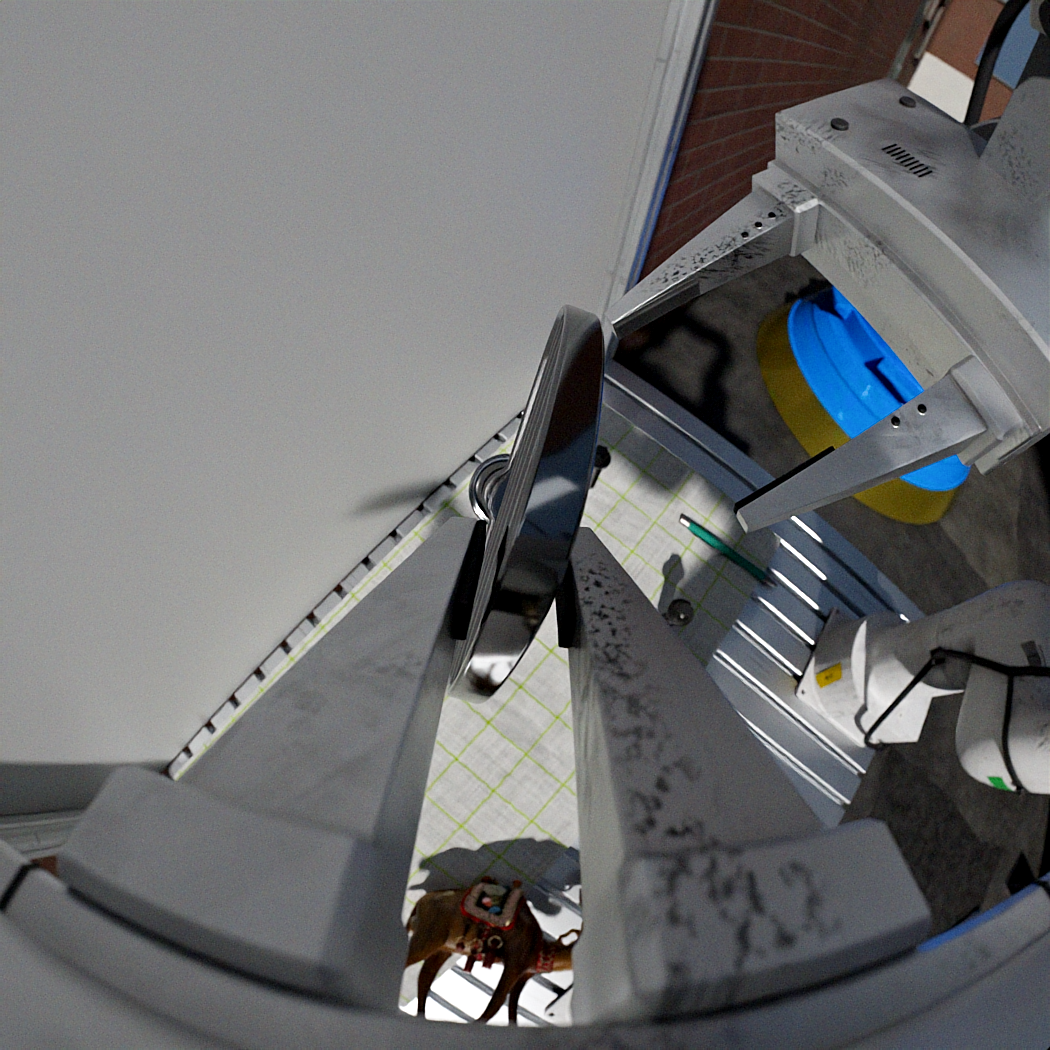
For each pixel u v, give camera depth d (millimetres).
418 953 272
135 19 59
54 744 211
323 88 133
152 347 158
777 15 552
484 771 404
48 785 216
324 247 201
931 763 1047
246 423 237
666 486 539
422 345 327
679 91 268
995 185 69
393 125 173
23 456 126
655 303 132
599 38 205
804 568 509
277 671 425
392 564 480
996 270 69
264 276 184
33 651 171
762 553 512
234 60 97
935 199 78
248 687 416
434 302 303
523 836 380
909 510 1366
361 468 370
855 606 494
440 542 83
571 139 274
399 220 225
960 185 75
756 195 120
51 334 112
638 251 436
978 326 82
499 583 67
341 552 431
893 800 1004
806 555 517
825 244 122
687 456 560
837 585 503
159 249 132
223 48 90
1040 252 63
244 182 141
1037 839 881
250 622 367
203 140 114
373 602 61
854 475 98
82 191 90
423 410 390
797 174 114
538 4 159
